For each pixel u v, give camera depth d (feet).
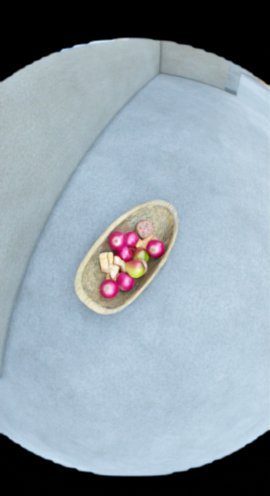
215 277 3.060
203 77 5.234
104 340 2.808
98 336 2.826
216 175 3.663
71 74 1.792
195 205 3.437
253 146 4.087
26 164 2.225
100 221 3.357
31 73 1.022
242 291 2.979
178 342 2.783
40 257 3.189
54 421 2.284
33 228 3.015
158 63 4.962
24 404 2.353
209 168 3.717
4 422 2.010
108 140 3.975
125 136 4.010
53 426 2.233
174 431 2.245
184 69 5.109
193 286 3.027
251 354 2.653
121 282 2.673
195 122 4.263
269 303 2.904
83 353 2.743
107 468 1.731
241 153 3.937
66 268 3.131
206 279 3.054
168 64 5.041
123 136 4.011
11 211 2.310
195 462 1.696
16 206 2.385
